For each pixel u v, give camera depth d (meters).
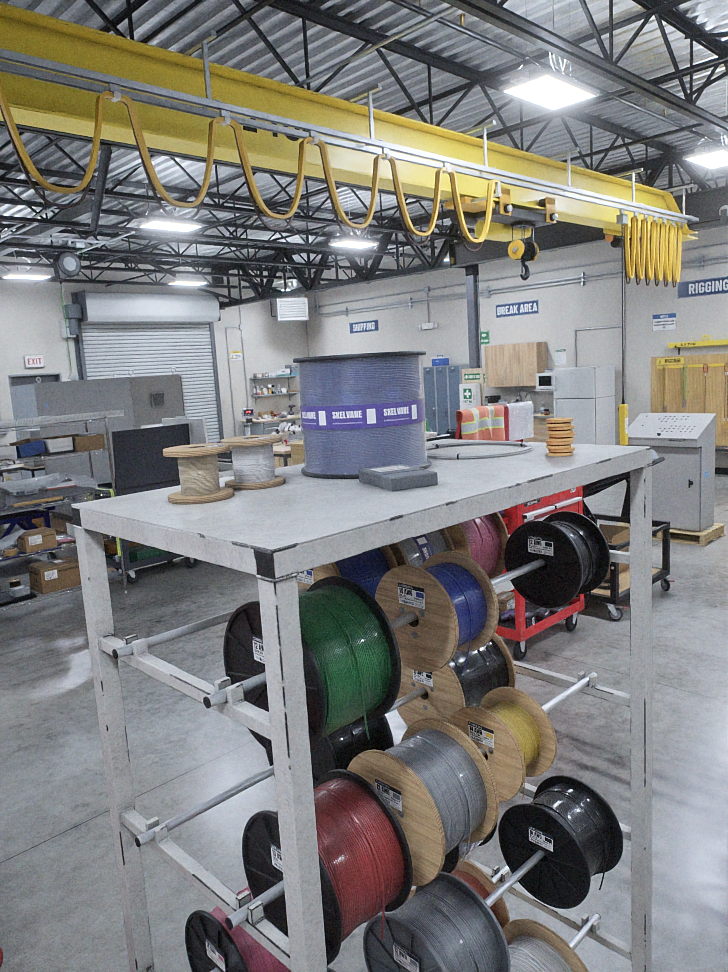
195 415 15.041
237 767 3.580
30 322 12.689
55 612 6.189
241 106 4.054
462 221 4.945
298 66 5.503
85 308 12.929
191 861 1.342
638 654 1.822
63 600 6.519
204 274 12.426
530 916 2.515
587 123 7.142
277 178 8.670
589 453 1.705
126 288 13.870
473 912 1.553
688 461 7.055
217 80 3.938
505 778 1.600
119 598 6.477
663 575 5.698
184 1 4.523
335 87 6.054
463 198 5.334
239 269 14.673
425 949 1.457
